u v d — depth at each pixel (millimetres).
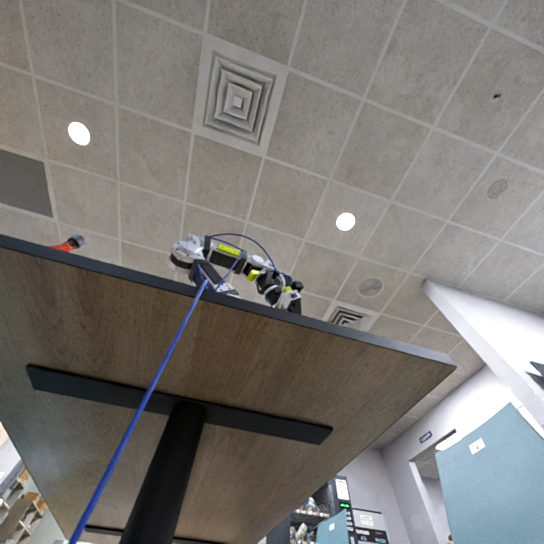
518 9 1556
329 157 2045
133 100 1883
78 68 1792
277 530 2926
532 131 1898
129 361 465
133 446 653
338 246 2474
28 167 2178
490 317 2278
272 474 718
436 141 1957
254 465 690
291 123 1926
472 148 1974
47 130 2012
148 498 381
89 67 1786
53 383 498
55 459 716
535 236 2345
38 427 616
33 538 4967
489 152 1984
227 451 650
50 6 1624
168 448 440
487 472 636
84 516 147
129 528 356
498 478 606
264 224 2377
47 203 2350
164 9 1613
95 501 154
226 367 464
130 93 1860
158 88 1837
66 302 391
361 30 1632
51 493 873
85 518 147
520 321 2435
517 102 1806
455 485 701
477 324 2060
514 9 1557
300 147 2013
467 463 695
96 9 1624
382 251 2486
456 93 1792
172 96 1861
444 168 2059
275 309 414
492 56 1678
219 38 1677
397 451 4315
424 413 4001
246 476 733
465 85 1766
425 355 437
